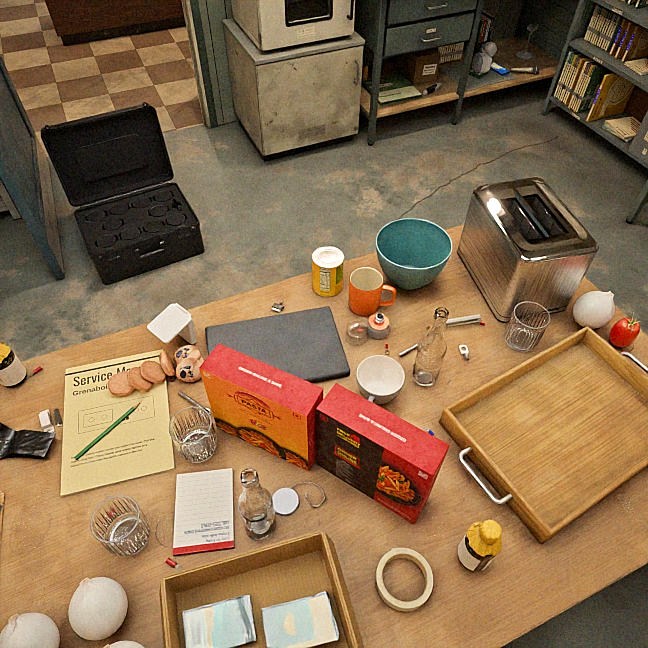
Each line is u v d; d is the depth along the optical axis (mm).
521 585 915
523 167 3077
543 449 1067
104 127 2432
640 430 1096
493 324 1284
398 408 1134
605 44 2993
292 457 1029
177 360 1167
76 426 1093
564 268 1177
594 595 1640
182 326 1169
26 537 958
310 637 831
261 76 2658
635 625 1589
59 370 1188
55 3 3791
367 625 874
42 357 1210
